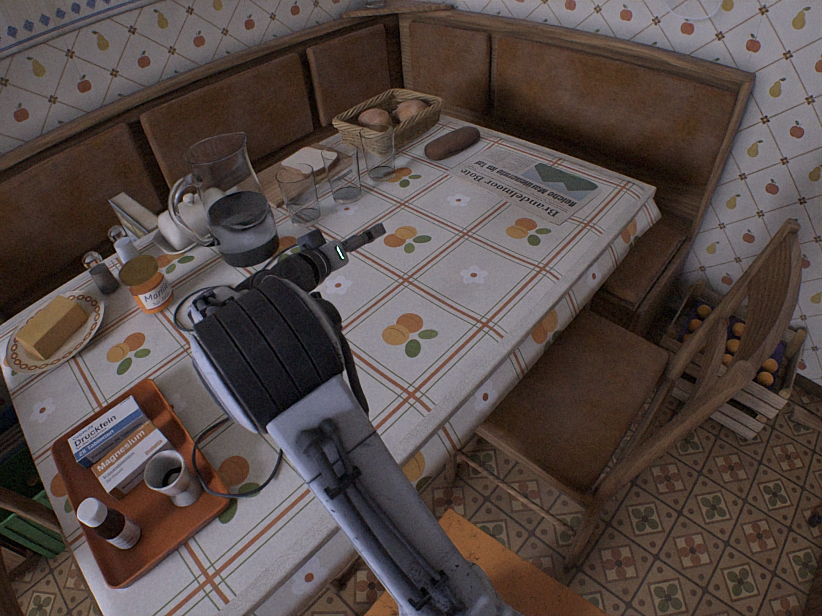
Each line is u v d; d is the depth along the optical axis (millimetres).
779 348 1274
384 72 1723
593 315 1058
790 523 1071
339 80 1591
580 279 763
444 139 1026
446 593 239
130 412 582
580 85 1311
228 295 363
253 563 463
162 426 591
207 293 393
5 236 1024
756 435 1270
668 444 584
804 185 1056
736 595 972
